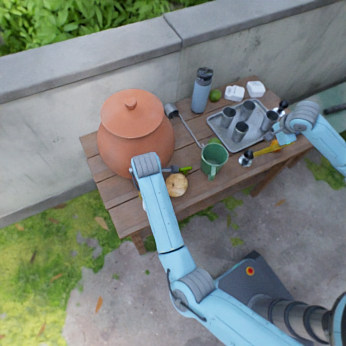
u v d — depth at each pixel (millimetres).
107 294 1545
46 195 1640
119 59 1016
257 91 1318
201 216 1810
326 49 1756
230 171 1125
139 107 830
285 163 1387
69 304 1511
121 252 1669
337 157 776
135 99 800
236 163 1147
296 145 1208
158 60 1136
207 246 1708
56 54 1008
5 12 1988
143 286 1574
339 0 1353
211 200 1525
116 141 848
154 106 848
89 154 1142
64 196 1746
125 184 1076
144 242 1706
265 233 1766
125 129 798
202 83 1077
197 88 1124
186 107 1300
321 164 2048
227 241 1729
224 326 496
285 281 1616
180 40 1085
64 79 972
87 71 991
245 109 1177
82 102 1133
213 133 1225
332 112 1716
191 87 1406
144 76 1177
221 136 1215
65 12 1768
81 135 1315
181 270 597
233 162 1149
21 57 992
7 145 1137
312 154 2106
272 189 1935
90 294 1542
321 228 1797
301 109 702
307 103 699
